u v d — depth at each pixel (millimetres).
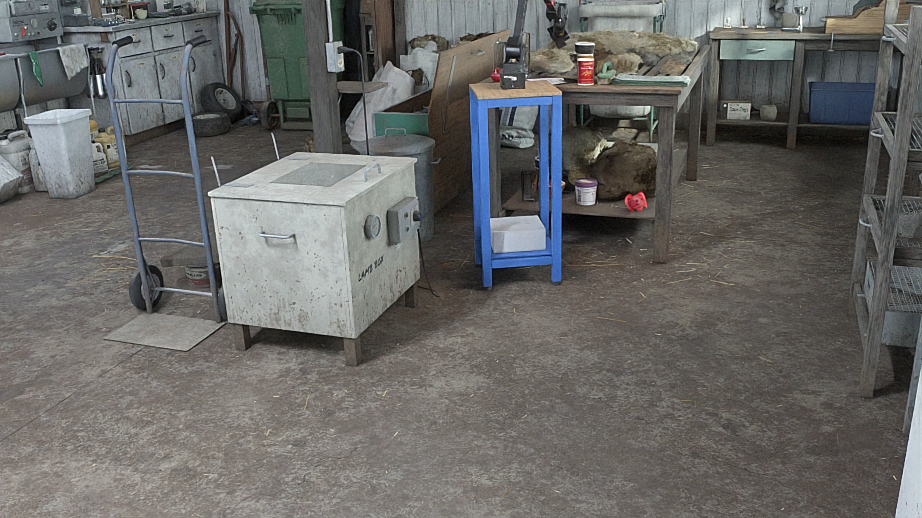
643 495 2345
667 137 3800
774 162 5691
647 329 3339
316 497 2392
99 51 6548
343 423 2761
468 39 6704
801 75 5838
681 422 2691
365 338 3357
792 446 2539
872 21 5567
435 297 3721
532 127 6406
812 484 2359
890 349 3099
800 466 2441
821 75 6255
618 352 3163
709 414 2729
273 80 7128
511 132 6293
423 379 3023
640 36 4848
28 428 2795
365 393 2943
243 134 7209
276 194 3008
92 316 3659
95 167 6057
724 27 6198
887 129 2801
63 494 2441
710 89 6073
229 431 2739
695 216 4657
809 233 4327
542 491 2380
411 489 2412
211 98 7492
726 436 2605
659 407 2782
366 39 7540
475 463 2522
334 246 2974
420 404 2859
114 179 5918
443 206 5006
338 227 2942
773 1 6152
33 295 3914
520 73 3579
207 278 3922
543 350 3202
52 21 6278
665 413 2745
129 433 2747
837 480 2371
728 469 2443
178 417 2832
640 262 4029
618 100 3799
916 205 3122
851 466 2430
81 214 5135
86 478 2514
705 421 2690
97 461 2598
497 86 3682
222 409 2873
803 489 2339
